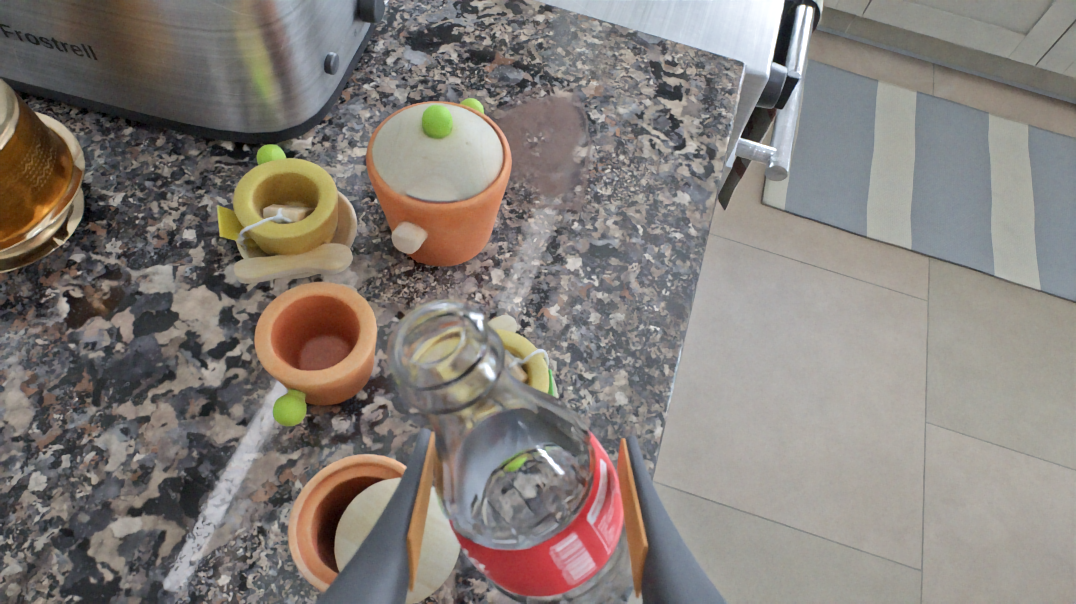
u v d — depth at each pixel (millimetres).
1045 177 1802
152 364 362
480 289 404
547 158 457
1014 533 1330
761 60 545
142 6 351
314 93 423
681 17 560
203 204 413
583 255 423
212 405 355
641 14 557
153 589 311
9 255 379
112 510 326
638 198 449
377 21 458
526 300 404
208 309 380
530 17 523
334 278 398
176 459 340
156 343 368
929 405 1446
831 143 1782
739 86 510
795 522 1297
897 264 1618
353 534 278
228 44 368
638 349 395
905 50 1982
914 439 1404
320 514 300
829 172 1732
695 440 1355
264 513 332
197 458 341
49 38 385
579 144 466
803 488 1330
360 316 343
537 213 435
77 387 352
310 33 395
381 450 352
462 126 351
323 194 381
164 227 403
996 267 1634
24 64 408
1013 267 1640
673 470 1321
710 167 468
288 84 402
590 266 420
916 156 1791
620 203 446
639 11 558
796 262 1591
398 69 483
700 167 467
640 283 417
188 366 364
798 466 1351
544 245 424
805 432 1387
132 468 336
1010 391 1482
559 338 394
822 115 1829
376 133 364
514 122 469
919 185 1742
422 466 188
